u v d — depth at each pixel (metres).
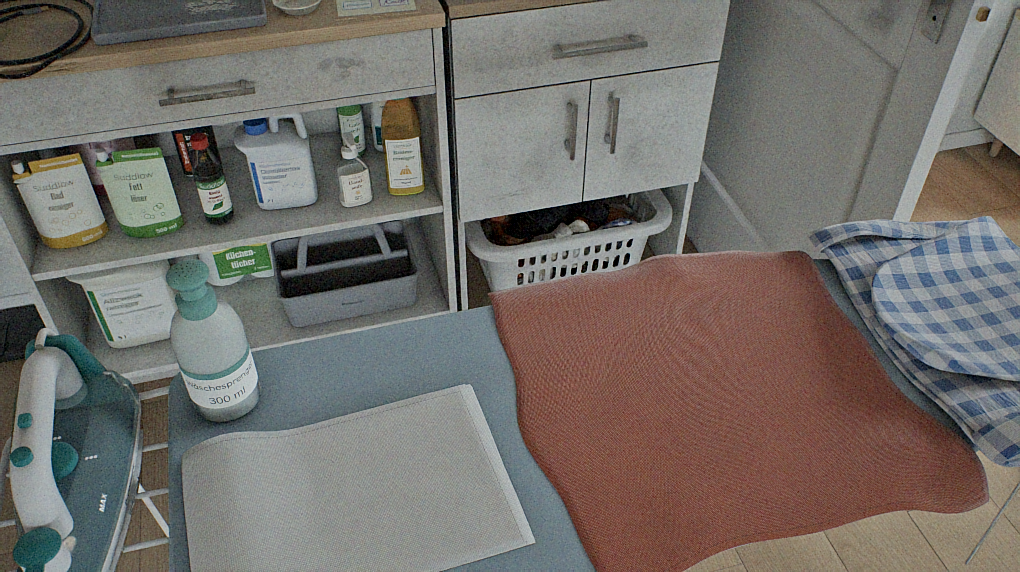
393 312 2.196
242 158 2.111
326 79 1.698
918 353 0.939
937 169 2.780
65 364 0.824
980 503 0.859
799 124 1.867
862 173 1.702
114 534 0.798
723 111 2.183
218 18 1.623
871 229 1.082
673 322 1.008
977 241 1.079
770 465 0.865
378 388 0.935
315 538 0.799
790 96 1.881
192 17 1.625
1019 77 2.571
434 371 0.953
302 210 1.966
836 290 1.049
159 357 2.083
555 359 0.965
